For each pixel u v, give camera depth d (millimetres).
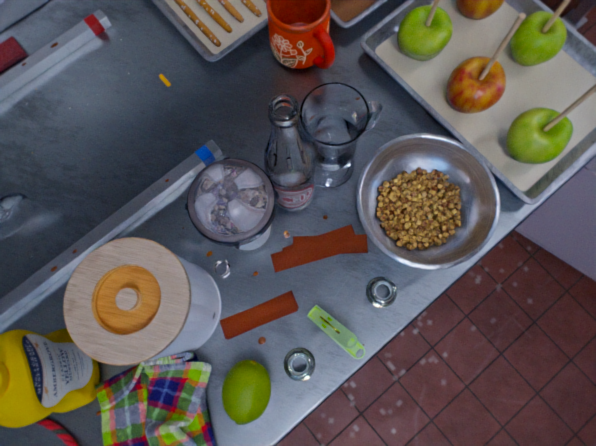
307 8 626
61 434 526
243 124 629
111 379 530
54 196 608
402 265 576
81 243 572
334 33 662
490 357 1365
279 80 645
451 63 641
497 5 612
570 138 552
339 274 575
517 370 1354
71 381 486
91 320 414
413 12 592
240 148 620
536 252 1441
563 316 1391
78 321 414
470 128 616
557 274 1422
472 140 612
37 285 560
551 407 1328
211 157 603
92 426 536
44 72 655
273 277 576
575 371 1351
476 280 1422
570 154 602
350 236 584
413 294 567
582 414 1321
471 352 1369
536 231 1311
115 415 534
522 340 1375
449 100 604
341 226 590
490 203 538
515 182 596
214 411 538
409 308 563
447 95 605
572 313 1392
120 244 432
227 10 664
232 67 651
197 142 624
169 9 669
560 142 542
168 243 589
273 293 571
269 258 582
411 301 565
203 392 532
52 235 595
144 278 435
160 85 646
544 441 1306
